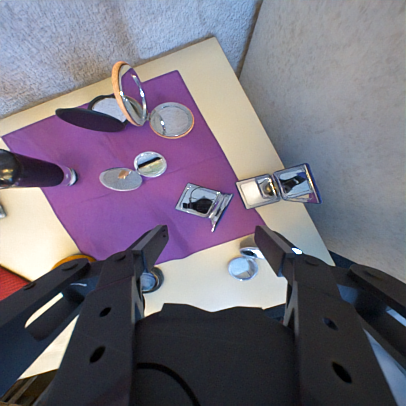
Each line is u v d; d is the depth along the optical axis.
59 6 0.126
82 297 0.054
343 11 0.111
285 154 0.264
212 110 0.195
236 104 0.193
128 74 0.131
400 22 0.092
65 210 0.211
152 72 0.191
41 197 0.211
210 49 0.187
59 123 0.199
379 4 0.095
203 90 0.192
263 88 0.227
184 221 0.211
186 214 0.209
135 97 0.150
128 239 0.215
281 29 0.158
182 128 0.189
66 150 0.202
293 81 0.177
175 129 0.189
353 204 0.192
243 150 0.200
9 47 0.140
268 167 0.202
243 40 0.213
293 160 0.253
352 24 0.111
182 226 0.211
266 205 0.208
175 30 0.172
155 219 0.207
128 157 0.200
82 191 0.208
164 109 0.187
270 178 0.199
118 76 0.118
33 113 0.198
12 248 0.220
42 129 0.200
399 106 0.111
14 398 0.909
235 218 0.210
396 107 0.113
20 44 0.141
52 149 0.203
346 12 0.110
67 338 0.236
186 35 0.181
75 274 0.050
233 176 0.203
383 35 0.101
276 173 0.187
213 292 0.224
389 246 0.178
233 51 0.225
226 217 0.210
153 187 0.206
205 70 0.189
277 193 0.202
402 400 0.275
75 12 0.132
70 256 0.206
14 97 0.186
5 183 0.135
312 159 0.214
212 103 0.194
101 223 0.213
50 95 0.199
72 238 0.216
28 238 0.218
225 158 0.200
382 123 0.125
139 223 0.212
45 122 0.199
